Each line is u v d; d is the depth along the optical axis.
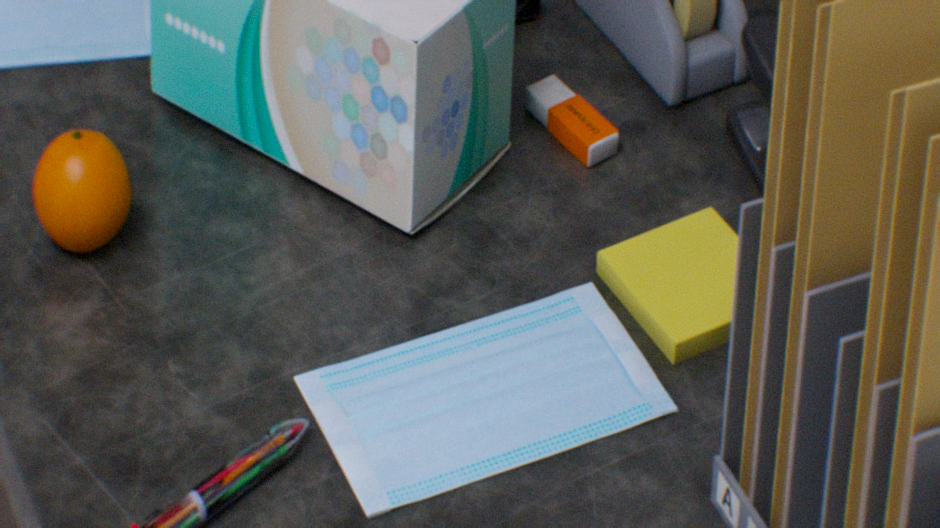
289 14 1.408
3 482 1.320
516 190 1.450
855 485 1.160
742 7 1.521
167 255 1.397
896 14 1.123
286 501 1.262
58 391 1.314
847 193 1.154
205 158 1.461
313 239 1.411
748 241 1.210
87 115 1.487
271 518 1.253
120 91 1.505
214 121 1.472
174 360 1.334
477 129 1.438
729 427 1.255
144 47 1.535
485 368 1.334
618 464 1.290
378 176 1.408
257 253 1.401
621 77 1.534
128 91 1.506
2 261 1.388
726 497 1.256
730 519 1.256
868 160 1.151
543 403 1.319
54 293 1.370
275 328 1.356
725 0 1.521
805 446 1.194
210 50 1.455
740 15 1.519
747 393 1.238
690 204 1.447
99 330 1.349
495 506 1.264
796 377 1.203
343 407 1.309
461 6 1.390
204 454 1.284
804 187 1.156
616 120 1.502
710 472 1.288
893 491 1.126
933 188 1.061
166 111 1.493
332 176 1.429
